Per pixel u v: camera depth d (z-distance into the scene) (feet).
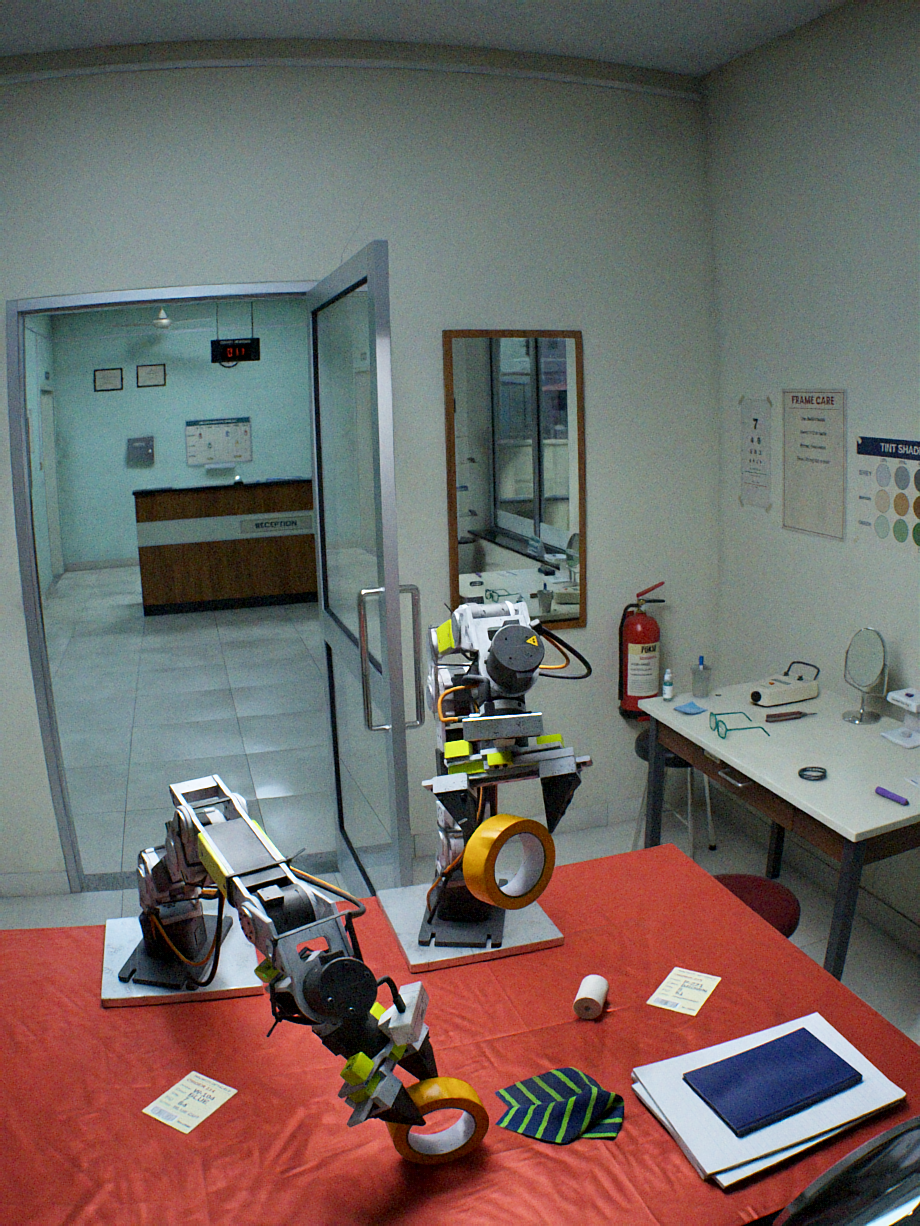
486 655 3.712
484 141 10.320
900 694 7.965
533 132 10.460
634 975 4.239
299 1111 3.305
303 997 2.801
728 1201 2.660
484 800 4.236
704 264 11.366
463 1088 3.045
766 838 11.220
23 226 9.040
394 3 8.636
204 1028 3.850
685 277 11.320
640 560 11.773
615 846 11.648
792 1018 3.731
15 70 8.626
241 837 3.362
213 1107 3.288
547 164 10.579
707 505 11.924
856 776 7.285
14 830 10.094
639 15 8.917
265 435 35.187
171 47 9.103
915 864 8.511
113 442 33.584
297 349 34.964
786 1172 2.758
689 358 11.514
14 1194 2.606
